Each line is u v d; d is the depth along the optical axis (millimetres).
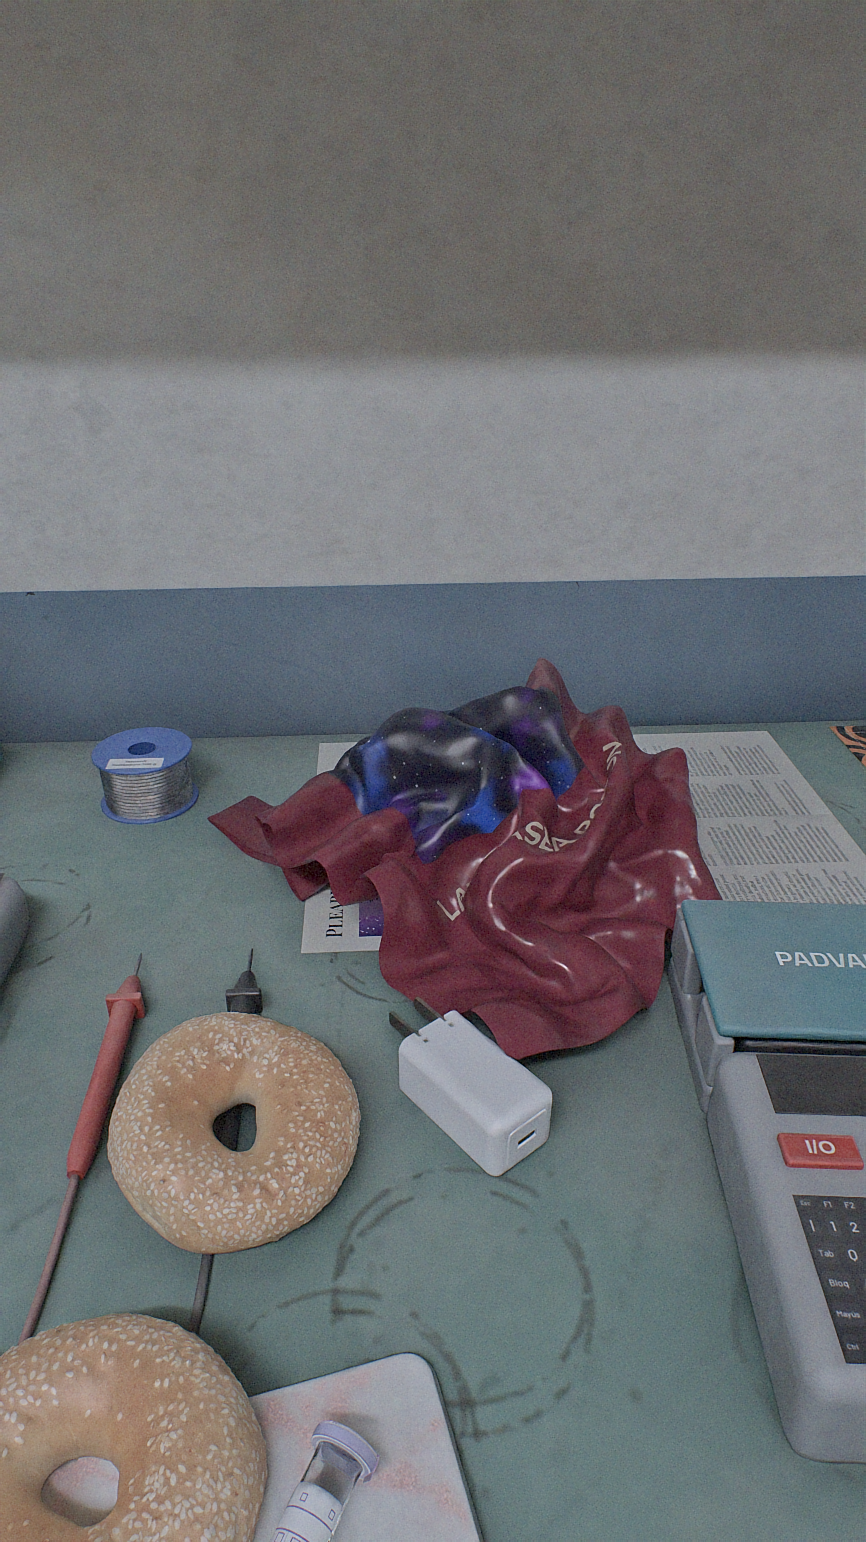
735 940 388
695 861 456
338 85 475
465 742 459
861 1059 339
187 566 589
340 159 490
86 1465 258
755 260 524
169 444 553
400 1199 337
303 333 529
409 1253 319
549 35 470
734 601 620
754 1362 289
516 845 433
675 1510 255
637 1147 356
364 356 536
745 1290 308
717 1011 353
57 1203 336
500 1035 362
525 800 453
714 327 540
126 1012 403
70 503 566
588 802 473
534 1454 267
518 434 562
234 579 594
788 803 566
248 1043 349
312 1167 319
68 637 606
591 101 484
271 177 492
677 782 484
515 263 518
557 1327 298
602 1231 326
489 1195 338
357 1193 339
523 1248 321
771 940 388
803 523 598
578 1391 282
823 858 517
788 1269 273
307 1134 324
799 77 485
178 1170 309
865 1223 284
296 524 580
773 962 376
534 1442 270
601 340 539
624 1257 318
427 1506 250
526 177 499
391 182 497
